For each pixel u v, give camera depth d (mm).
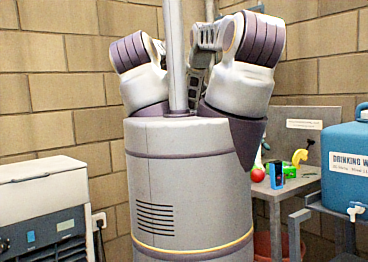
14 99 1716
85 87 1929
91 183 1986
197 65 1383
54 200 1458
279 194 1333
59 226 1478
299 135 1763
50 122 1826
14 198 1366
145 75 983
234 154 842
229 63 825
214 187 817
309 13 1861
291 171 1518
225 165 826
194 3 2375
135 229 903
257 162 1660
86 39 1918
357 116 1385
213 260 835
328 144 1277
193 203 810
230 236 850
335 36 1765
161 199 822
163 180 813
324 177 1314
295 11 1924
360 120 1256
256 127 842
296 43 1940
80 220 1534
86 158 1956
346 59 1736
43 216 1436
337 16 1748
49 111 1824
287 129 1815
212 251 831
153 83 983
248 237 904
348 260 1447
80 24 1894
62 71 1850
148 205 844
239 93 812
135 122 838
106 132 2022
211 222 823
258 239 1810
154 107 961
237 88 810
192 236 819
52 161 1623
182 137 790
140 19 2121
